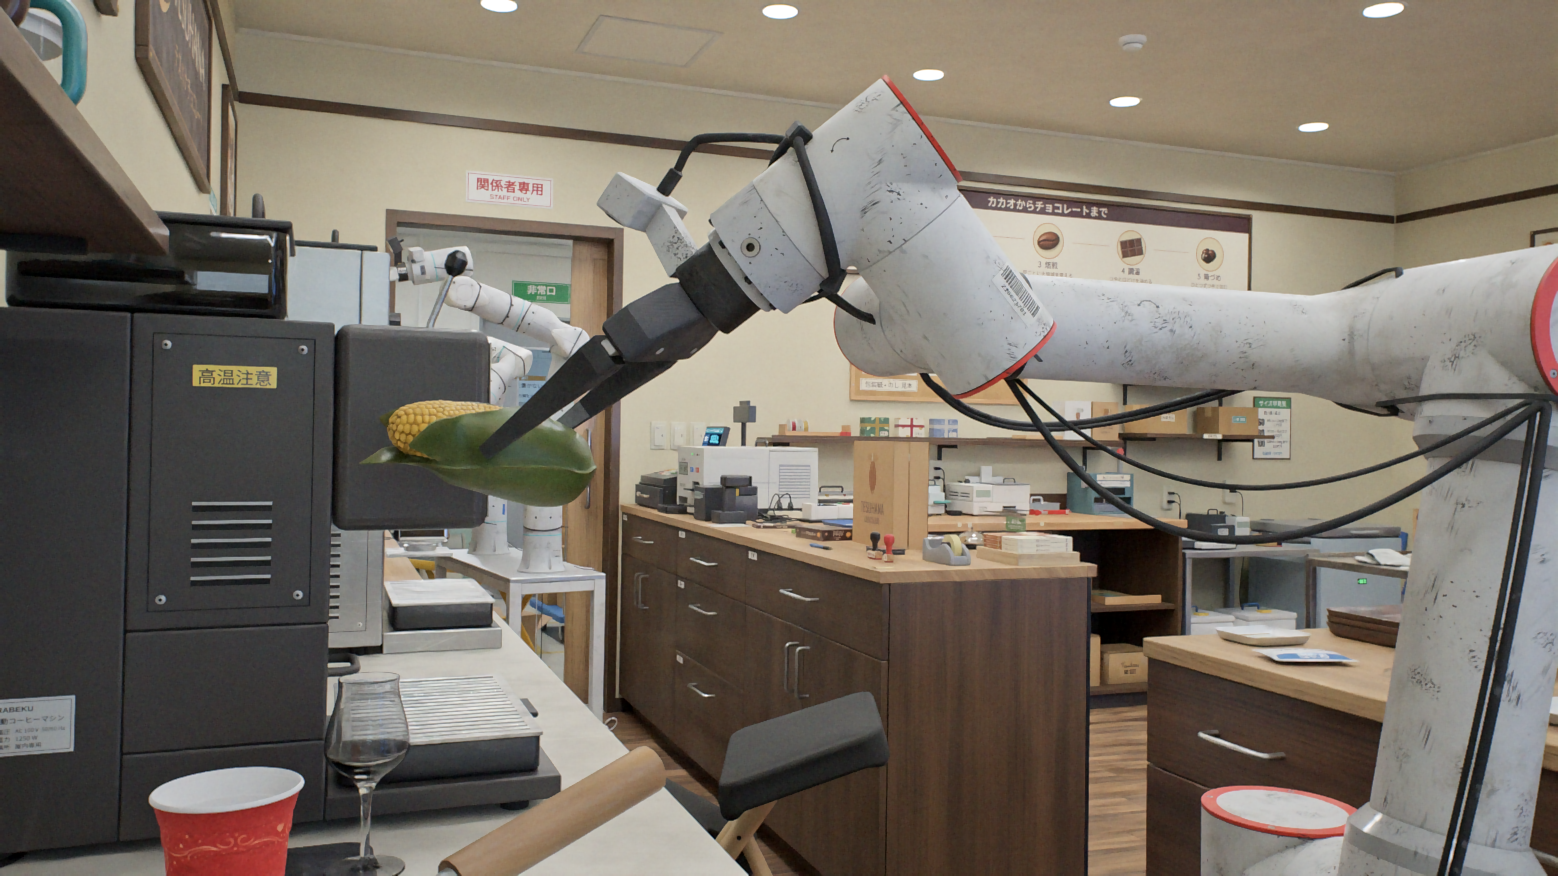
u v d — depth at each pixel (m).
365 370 0.945
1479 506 0.775
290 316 1.611
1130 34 4.535
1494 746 0.754
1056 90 5.274
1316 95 5.304
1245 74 5.012
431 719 1.044
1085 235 6.036
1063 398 6.004
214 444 0.906
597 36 4.645
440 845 0.913
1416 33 4.493
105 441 0.880
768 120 5.433
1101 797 4.064
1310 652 1.727
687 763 4.386
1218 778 1.767
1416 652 0.791
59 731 0.869
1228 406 6.379
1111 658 5.487
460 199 4.940
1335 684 1.579
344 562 1.635
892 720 2.799
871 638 2.841
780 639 3.392
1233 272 6.374
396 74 4.851
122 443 0.884
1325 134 5.972
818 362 5.521
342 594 1.634
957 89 5.279
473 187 4.956
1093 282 0.868
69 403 0.872
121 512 0.884
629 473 5.196
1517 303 0.757
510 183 5.011
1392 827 0.775
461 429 0.746
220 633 0.907
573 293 5.246
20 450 0.861
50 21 0.716
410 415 0.742
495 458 0.759
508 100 5.012
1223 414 6.060
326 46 4.756
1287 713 1.646
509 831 0.532
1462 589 0.773
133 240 0.769
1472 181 6.356
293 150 4.711
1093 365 0.859
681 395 5.282
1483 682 0.711
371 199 4.815
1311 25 4.417
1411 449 6.669
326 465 0.935
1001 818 2.905
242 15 4.500
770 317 5.435
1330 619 1.972
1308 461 6.576
